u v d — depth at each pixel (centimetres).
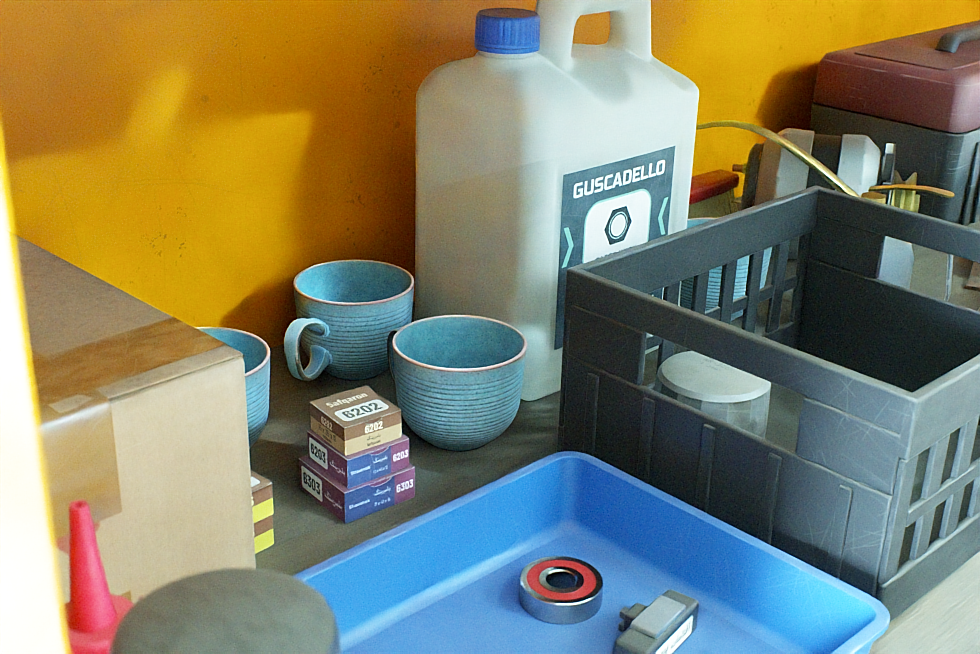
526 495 74.5
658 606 66.2
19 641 21.1
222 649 34.3
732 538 68.8
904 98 128.5
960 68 128.1
